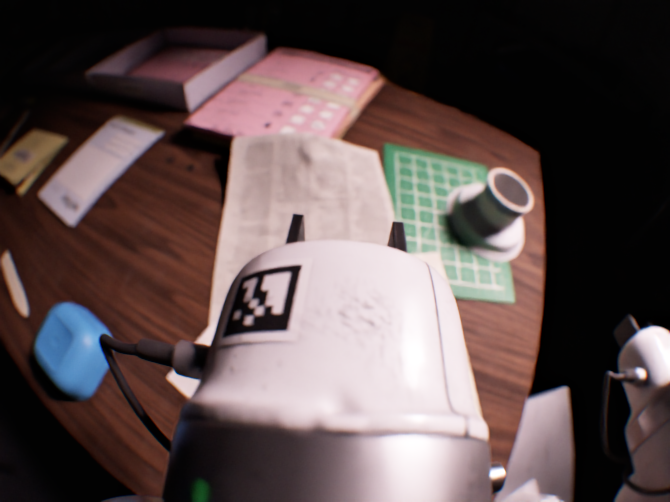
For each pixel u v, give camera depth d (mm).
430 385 59
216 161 416
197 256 338
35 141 421
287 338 65
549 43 1451
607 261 1391
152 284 315
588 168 1806
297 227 111
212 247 346
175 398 257
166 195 379
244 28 1983
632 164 1350
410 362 62
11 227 324
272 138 387
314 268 78
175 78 527
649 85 1179
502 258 369
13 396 713
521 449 352
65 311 242
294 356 62
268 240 356
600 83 1185
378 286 75
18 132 455
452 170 446
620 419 886
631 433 96
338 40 2361
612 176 1805
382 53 2287
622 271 1367
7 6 1686
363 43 2139
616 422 881
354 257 81
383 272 78
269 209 376
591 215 1576
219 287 321
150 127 444
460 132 509
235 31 561
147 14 2660
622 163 1657
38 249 314
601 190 1756
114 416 234
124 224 350
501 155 492
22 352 238
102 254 325
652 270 1228
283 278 77
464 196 391
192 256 338
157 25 2487
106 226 346
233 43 591
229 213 369
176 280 321
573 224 1500
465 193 395
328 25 2312
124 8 2607
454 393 61
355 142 458
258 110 426
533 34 1470
